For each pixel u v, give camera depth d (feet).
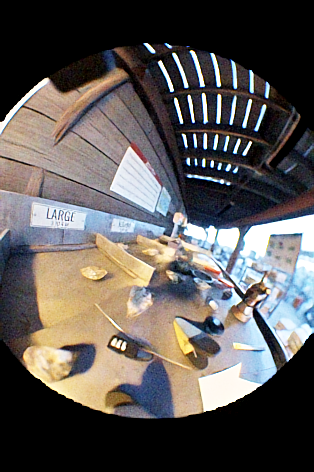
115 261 0.986
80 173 0.808
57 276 0.423
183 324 0.343
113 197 1.453
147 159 1.797
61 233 0.730
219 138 1.955
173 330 0.338
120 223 1.595
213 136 2.003
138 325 0.337
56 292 0.314
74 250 0.864
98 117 0.545
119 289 0.626
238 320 0.362
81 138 0.581
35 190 0.414
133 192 1.839
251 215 5.004
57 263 0.533
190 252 2.845
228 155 2.322
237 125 1.065
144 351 0.199
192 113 1.420
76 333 0.166
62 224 0.716
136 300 0.449
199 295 0.720
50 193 0.580
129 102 0.649
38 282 0.270
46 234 0.569
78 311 0.299
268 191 2.299
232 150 2.137
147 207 2.552
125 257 0.915
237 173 3.085
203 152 2.812
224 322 0.375
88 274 0.563
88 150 0.741
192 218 17.831
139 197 2.081
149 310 0.464
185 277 1.062
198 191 6.488
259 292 0.342
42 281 0.299
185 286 0.851
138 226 2.177
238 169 2.872
